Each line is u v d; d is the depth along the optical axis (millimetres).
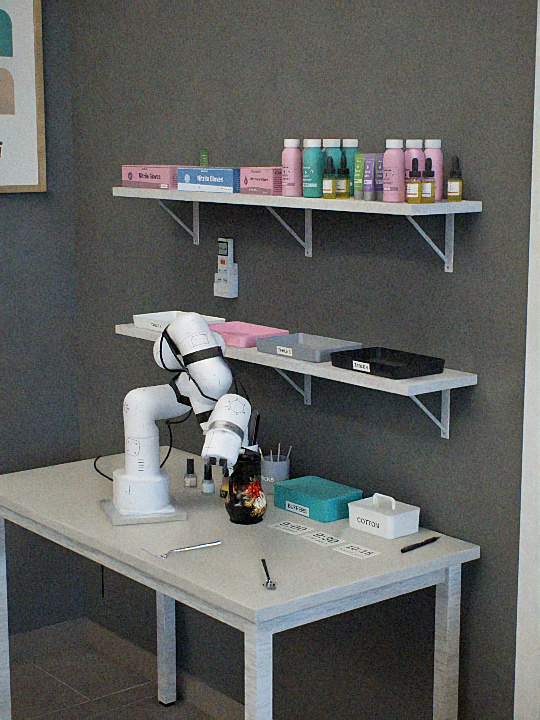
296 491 3061
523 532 2745
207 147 3484
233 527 2967
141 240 3780
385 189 2695
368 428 3107
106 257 3938
